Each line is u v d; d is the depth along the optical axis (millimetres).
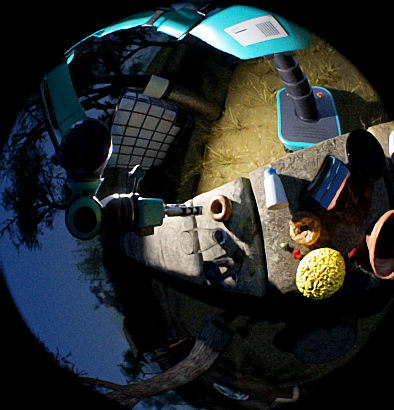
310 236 262
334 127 410
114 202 178
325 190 192
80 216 127
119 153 1624
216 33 130
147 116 1362
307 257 246
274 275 359
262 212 397
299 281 227
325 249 216
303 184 294
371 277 106
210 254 576
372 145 85
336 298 448
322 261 193
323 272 181
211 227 566
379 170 84
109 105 16014
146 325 3216
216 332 1285
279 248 353
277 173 351
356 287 142
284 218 343
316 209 269
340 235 213
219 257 439
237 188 464
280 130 706
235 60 846
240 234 460
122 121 1247
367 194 144
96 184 146
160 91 859
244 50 197
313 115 468
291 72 245
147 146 1769
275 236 364
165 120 1518
